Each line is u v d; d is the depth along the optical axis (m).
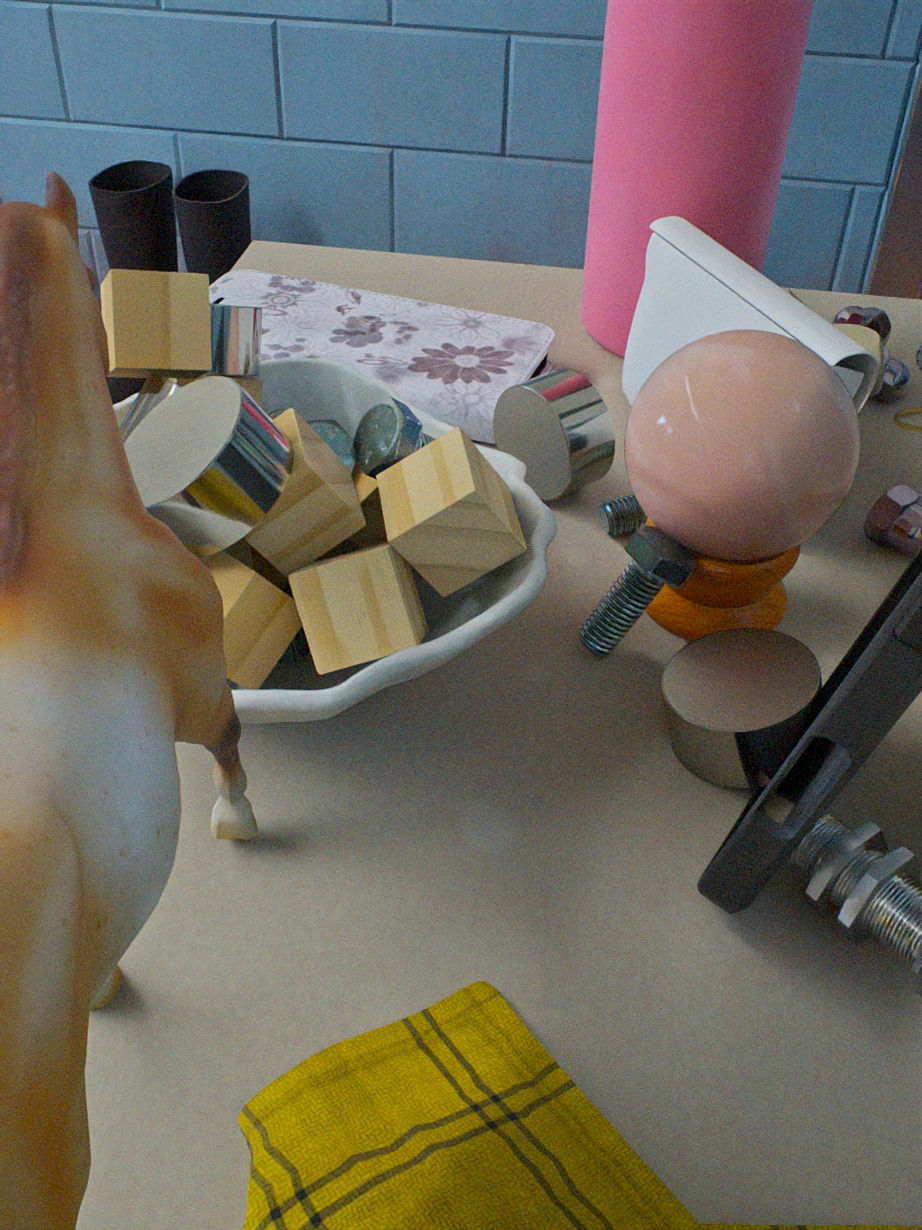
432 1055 0.250
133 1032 0.257
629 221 0.457
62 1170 0.143
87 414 0.194
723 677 0.313
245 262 0.562
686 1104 0.247
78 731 0.161
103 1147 0.237
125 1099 0.245
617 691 0.342
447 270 0.560
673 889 0.289
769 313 0.380
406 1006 0.263
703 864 0.295
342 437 0.335
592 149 2.104
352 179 2.205
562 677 0.346
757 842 0.256
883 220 2.036
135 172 2.155
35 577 0.175
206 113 2.174
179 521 0.278
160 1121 0.242
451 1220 0.215
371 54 2.065
